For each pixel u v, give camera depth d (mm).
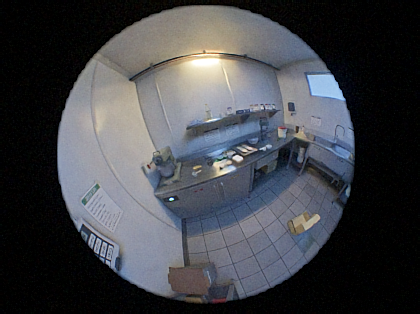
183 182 886
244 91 1121
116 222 179
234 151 1179
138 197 530
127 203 374
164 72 763
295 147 1388
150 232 407
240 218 967
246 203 1177
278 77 934
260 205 1021
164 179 934
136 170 648
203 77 933
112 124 387
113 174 345
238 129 1382
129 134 643
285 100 1176
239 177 925
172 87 916
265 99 1231
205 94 1062
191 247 669
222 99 1136
